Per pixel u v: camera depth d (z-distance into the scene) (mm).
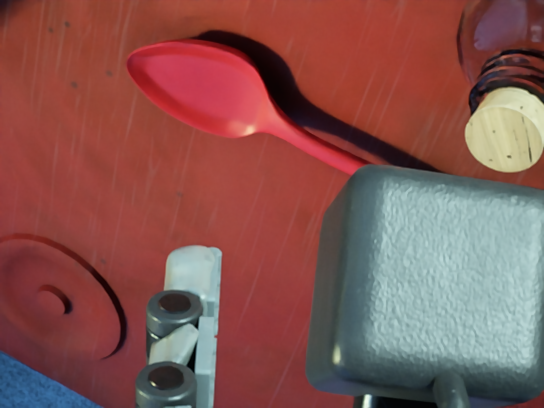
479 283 116
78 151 412
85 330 477
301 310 413
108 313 460
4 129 422
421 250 116
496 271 116
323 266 129
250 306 423
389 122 345
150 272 436
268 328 426
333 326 115
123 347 473
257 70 346
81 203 429
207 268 266
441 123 337
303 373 434
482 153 213
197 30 355
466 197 118
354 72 339
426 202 117
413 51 326
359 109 347
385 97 340
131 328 463
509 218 118
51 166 423
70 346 486
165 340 248
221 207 398
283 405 451
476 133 211
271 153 373
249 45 350
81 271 450
